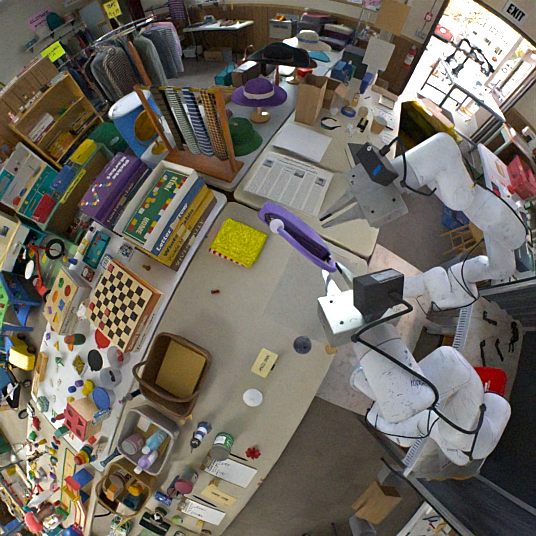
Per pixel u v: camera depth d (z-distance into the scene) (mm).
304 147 1016
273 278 846
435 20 968
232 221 873
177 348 735
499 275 363
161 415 659
